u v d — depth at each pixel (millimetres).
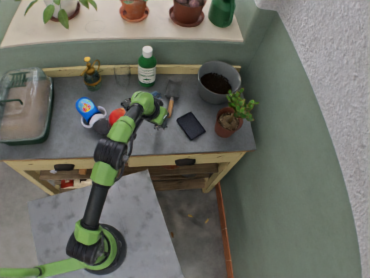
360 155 537
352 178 564
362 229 516
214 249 1588
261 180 1084
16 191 1581
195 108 1060
